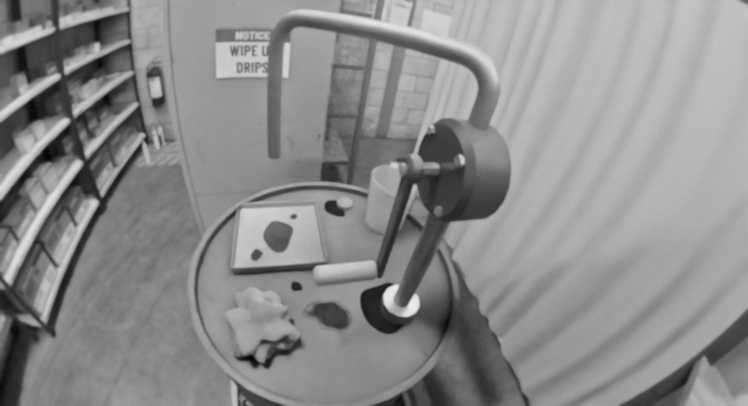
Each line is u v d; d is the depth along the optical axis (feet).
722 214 0.651
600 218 1.570
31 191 2.887
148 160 7.575
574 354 1.648
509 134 2.470
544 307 2.015
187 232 5.879
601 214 1.557
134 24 5.815
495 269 2.681
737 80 0.436
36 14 2.279
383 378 1.351
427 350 1.518
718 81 0.559
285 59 2.180
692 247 0.852
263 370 1.265
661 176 1.066
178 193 6.825
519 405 3.995
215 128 2.397
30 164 3.132
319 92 2.480
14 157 2.464
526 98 2.175
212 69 2.041
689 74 0.756
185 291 4.740
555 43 1.738
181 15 1.647
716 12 0.404
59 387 2.228
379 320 1.633
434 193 1.058
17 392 1.515
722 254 0.646
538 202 2.134
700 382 0.431
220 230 1.948
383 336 1.554
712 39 0.501
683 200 0.944
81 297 3.765
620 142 1.366
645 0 0.857
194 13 1.679
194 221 6.189
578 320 1.708
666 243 1.056
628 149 1.292
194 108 2.204
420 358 1.472
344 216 2.324
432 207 1.077
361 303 1.708
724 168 0.628
